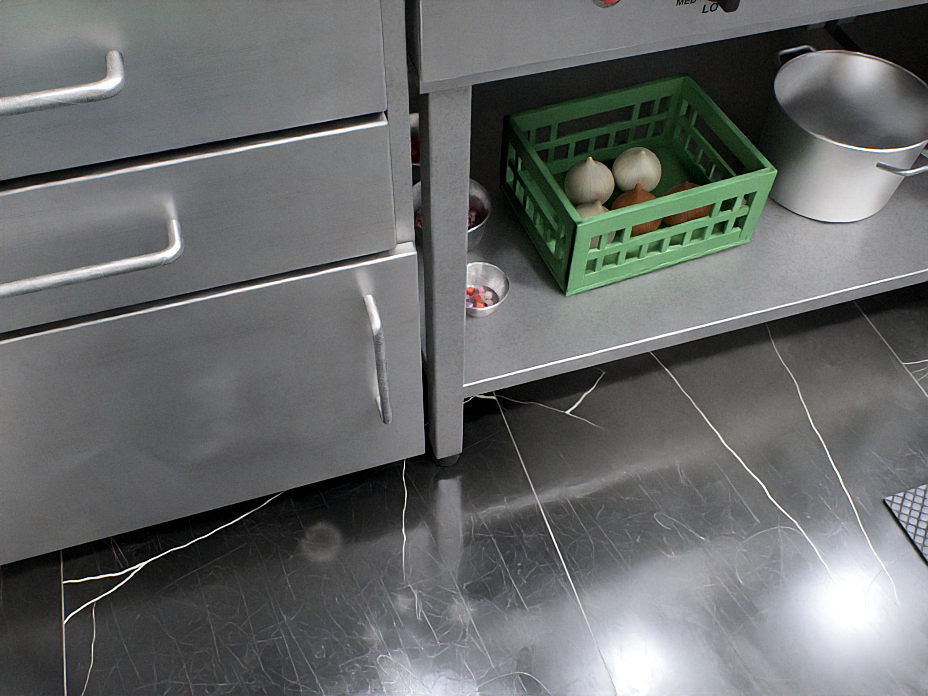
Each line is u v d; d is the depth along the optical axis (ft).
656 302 3.871
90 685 3.452
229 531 3.870
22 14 1.794
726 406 4.318
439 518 3.921
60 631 3.584
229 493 3.494
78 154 2.088
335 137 2.281
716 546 3.853
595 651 3.559
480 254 4.042
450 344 3.319
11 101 1.799
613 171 4.196
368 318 2.903
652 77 4.916
